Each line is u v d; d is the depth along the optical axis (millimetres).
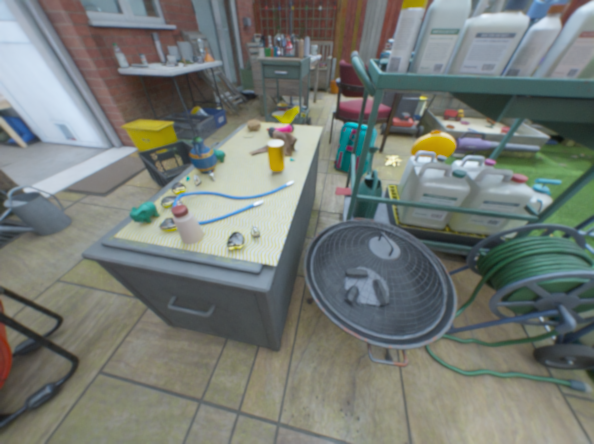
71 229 1402
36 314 979
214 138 2657
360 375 814
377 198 985
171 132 2274
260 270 522
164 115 2679
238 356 858
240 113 3498
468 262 933
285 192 766
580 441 689
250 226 628
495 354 873
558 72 605
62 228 1394
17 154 2245
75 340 898
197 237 571
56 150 2331
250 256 543
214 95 3646
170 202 676
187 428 701
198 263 542
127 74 2163
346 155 1906
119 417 720
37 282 1104
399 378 808
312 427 705
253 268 518
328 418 722
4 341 605
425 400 761
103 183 1803
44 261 1205
